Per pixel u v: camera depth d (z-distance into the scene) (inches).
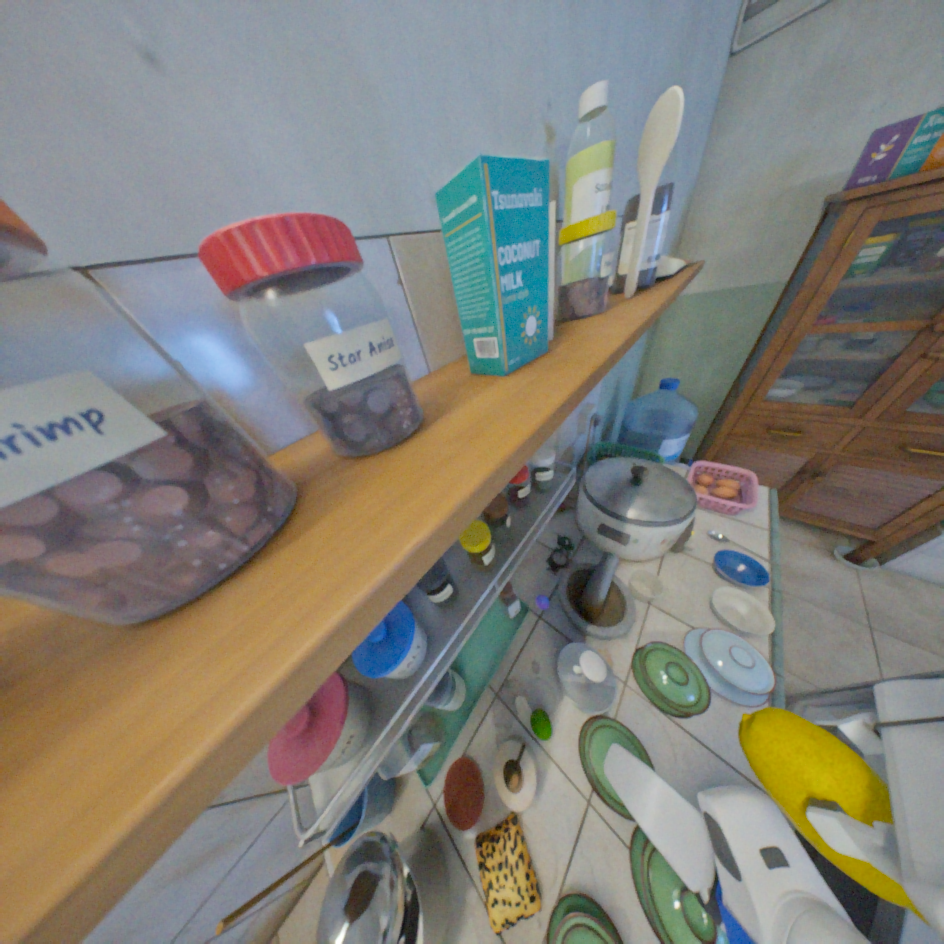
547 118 11.87
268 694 2.34
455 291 7.44
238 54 5.02
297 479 5.72
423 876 11.93
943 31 23.76
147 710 2.41
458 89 8.44
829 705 27.28
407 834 15.25
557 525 30.88
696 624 19.93
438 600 12.96
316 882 17.84
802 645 37.33
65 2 3.67
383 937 7.61
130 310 4.95
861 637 36.32
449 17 7.54
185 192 5.12
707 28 23.49
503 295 6.68
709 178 39.45
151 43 4.30
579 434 33.58
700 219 42.60
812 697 28.57
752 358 44.63
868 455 34.78
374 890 8.21
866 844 4.92
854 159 30.93
